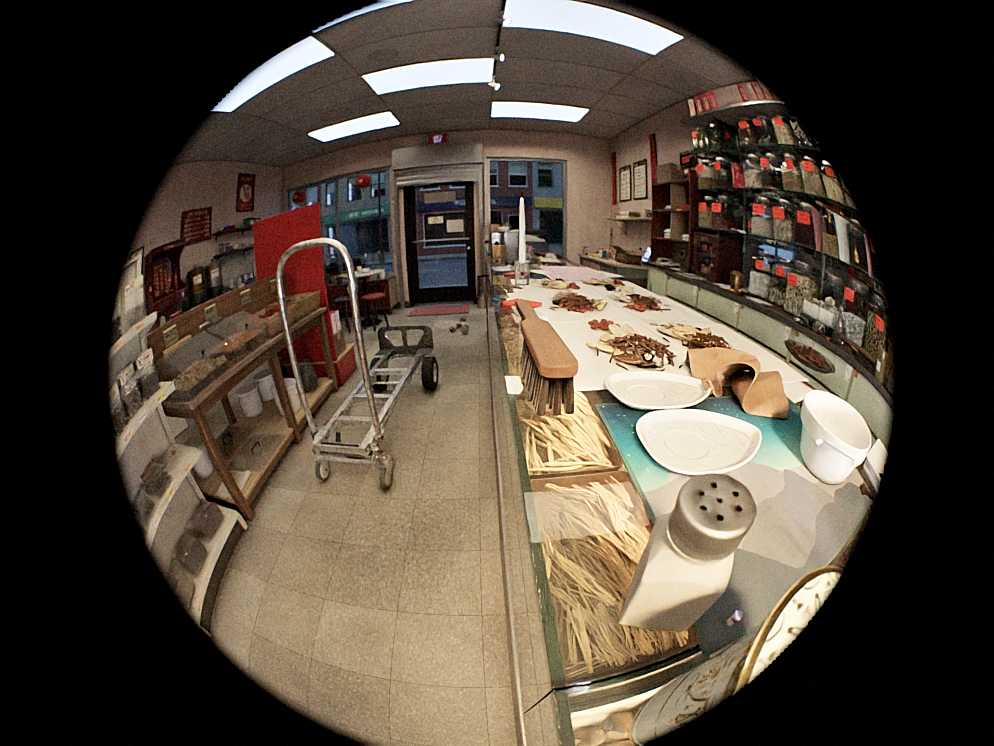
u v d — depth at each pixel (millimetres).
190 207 1858
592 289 1075
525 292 1003
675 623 117
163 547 526
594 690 207
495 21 971
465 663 727
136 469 510
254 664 422
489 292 2266
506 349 998
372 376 2096
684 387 394
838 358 803
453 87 2353
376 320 4190
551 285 1067
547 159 4281
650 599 117
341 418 1597
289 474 1522
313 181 4035
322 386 2275
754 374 344
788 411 323
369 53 1285
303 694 414
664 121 2476
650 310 819
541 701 299
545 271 1487
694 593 103
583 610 272
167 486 626
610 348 518
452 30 1174
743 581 137
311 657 615
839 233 693
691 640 224
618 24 866
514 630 433
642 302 815
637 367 469
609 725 137
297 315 1819
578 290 1049
